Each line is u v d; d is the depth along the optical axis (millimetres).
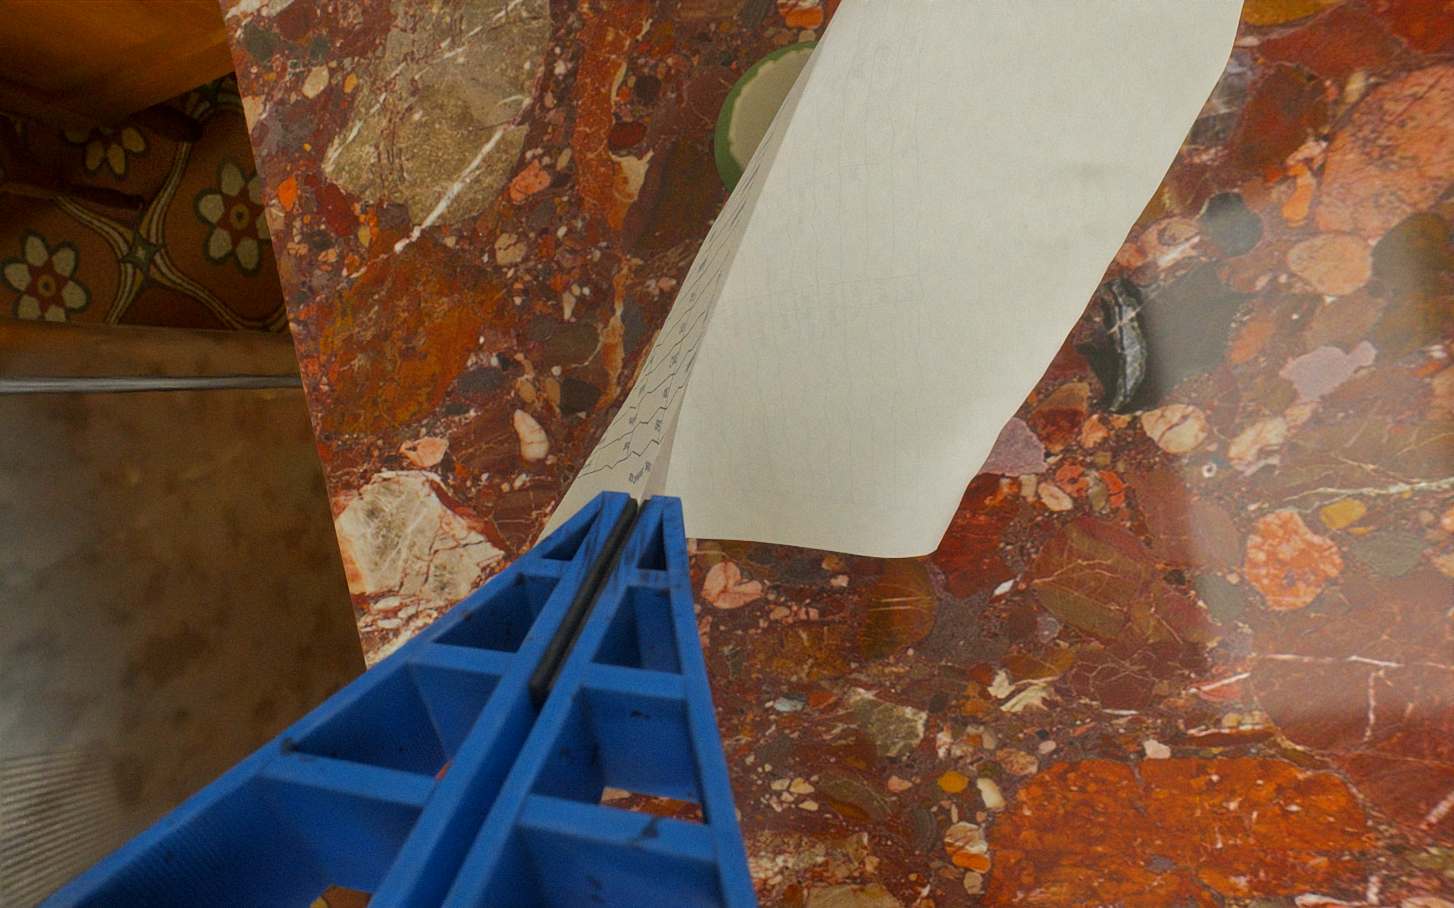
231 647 1030
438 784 70
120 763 890
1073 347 260
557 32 300
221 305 1372
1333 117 235
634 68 293
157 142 1380
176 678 955
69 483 855
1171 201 249
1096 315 257
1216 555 254
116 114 1162
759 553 296
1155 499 257
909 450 253
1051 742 273
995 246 225
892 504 265
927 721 284
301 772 72
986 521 272
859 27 175
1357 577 244
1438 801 245
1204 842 262
